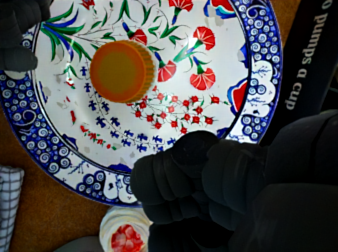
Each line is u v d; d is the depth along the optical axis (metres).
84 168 0.191
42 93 0.189
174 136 0.222
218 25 0.208
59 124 0.194
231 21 0.199
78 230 0.237
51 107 0.193
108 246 0.195
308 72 0.189
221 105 0.214
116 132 0.219
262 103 0.196
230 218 0.053
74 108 0.210
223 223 0.054
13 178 0.211
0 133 0.224
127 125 0.220
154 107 0.220
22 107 0.183
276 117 0.212
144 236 0.190
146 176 0.051
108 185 0.193
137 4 0.211
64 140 0.190
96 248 0.220
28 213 0.232
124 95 0.167
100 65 0.167
